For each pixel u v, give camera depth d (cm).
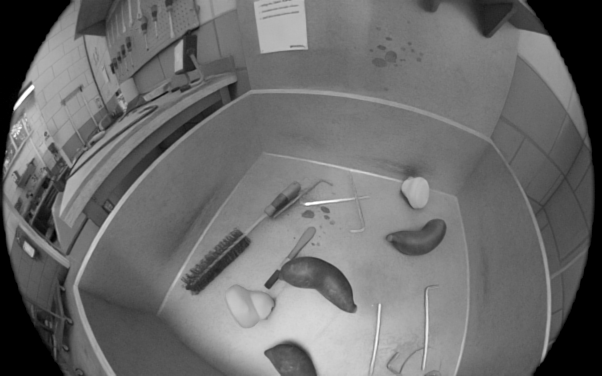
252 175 58.2
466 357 11.8
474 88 22.3
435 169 42.3
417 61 26.8
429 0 12.5
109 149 19.5
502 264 16.1
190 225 38.5
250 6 27.4
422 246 30.7
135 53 42.8
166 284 31.1
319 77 40.9
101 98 88.8
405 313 26.3
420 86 31.1
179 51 31.6
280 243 41.0
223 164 46.5
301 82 43.8
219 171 45.6
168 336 21.4
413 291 29.2
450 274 29.2
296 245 39.1
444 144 35.5
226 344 24.7
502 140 25.7
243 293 26.8
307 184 53.4
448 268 30.4
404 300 28.3
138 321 17.7
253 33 34.7
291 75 43.0
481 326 13.8
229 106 41.7
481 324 14.1
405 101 36.2
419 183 39.7
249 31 34.3
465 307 22.0
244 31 34.4
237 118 46.5
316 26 29.6
